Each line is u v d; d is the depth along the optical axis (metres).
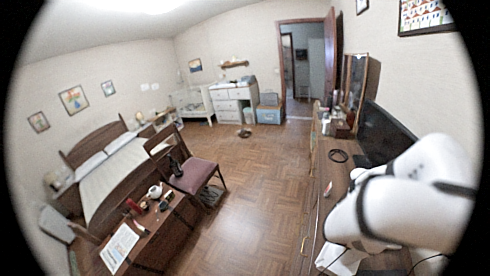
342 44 1.276
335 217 0.180
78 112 1.350
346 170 0.635
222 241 1.062
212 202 1.387
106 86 1.748
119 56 1.836
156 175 1.228
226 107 2.927
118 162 1.471
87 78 1.387
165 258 0.794
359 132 0.704
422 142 0.098
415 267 0.154
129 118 2.344
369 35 0.615
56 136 1.035
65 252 0.605
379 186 0.099
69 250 0.681
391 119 0.383
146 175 1.117
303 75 3.586
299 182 1.518
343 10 0.964
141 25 1.538
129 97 2.268
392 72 0.458
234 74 2.932
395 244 0.069
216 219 1.277
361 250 0.174
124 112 2.216
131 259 0.539
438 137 0.077
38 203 0.660
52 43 0.584
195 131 3.160
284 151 2.058
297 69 3.562
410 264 0.170
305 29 2.798
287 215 1.199
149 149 1.096
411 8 0.196
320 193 0.566
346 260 0.230
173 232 0.911
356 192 0.139
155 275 0.668
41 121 0.799
